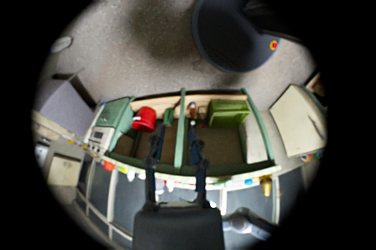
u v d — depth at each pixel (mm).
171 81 780
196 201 62
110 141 666
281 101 606
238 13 121
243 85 690
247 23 143
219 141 883
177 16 278
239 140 830
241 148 755
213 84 760
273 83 538
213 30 218
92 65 508
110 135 676
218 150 831
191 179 374
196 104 840
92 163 981
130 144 968
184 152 842
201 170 83
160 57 558
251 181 297
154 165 81
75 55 332
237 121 850
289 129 496
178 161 468
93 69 553
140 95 975
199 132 992
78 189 671
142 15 252
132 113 1016
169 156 898
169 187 428
